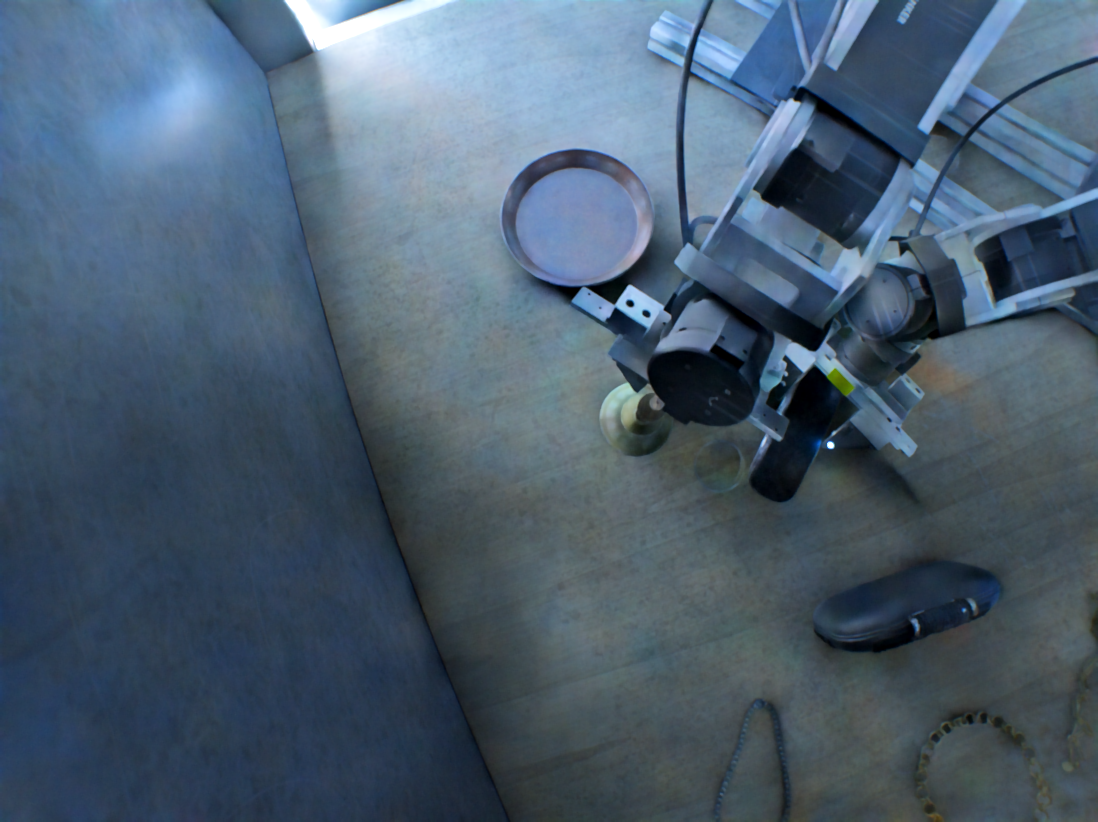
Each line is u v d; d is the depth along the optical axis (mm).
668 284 640
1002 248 379
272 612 326
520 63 678
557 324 636
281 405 449
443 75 678
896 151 244
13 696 166
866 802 566
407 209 655
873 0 239
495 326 637
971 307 382
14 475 190
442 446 622
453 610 601
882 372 493
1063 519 601
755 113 666
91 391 240
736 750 577
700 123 665
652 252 645
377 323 639
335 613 406
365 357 635
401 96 675
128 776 190
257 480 369
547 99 671
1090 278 348
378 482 618
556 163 645
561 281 624
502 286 642
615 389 623
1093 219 345
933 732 569
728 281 273
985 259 397
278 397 448
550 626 598
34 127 259
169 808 201
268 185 578
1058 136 617
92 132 299
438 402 628
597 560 606
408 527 612
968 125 646
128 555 229
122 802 185
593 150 631
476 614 600
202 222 403
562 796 574
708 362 277
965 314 387
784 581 599
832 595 596
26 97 261
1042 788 557
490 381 630
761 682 586
